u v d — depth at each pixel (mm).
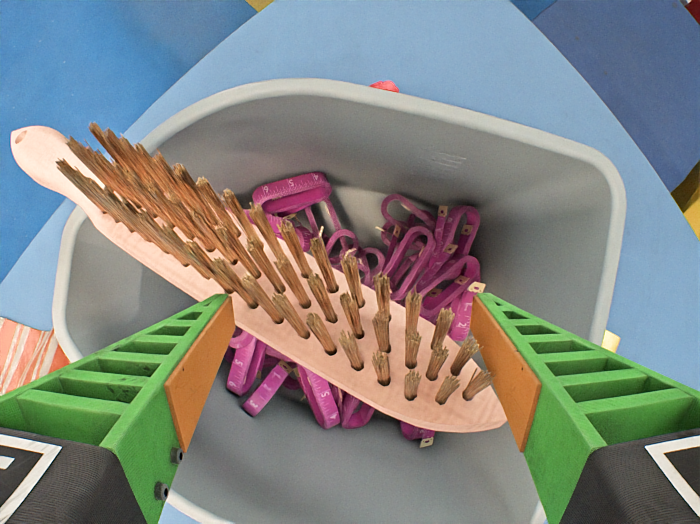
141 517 62
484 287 446
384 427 489
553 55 516
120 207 119
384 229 480
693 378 525
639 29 663
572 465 62
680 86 665
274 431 419
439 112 254
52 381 75
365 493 338
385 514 310
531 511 265
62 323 255
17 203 1283
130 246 149
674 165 668
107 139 132
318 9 512
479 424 132
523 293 362
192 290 142
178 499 257
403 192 481
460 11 514
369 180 458
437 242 443
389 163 378
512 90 516
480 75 515
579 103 517
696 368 525
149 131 513
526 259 368
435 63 515
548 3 1286
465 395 133
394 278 474
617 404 68
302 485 332
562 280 306
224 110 259
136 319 330
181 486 269
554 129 517
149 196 123
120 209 128
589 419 67
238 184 408
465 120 254
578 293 282
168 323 105
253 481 319
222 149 316
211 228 125
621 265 521
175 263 145
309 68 514
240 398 448
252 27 512
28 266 515
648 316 523
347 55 514
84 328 273
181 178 123
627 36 663
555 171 293
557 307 305
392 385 132
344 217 513
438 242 441
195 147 289
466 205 474
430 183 415
